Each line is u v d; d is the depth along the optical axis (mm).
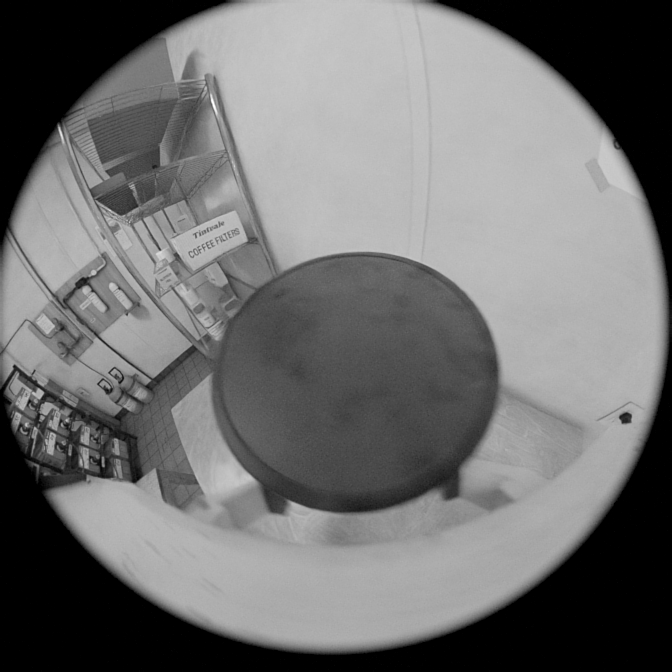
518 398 326
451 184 201
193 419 438
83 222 625
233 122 324
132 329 1284
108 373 1086
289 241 560
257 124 300
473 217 211
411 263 110
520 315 239
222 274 1120
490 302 272
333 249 461
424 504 235
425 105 138
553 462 184
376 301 93
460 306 81
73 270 675
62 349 673
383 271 109
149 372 1526
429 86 114
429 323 78
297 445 54
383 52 97
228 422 61
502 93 70
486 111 100
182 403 483
